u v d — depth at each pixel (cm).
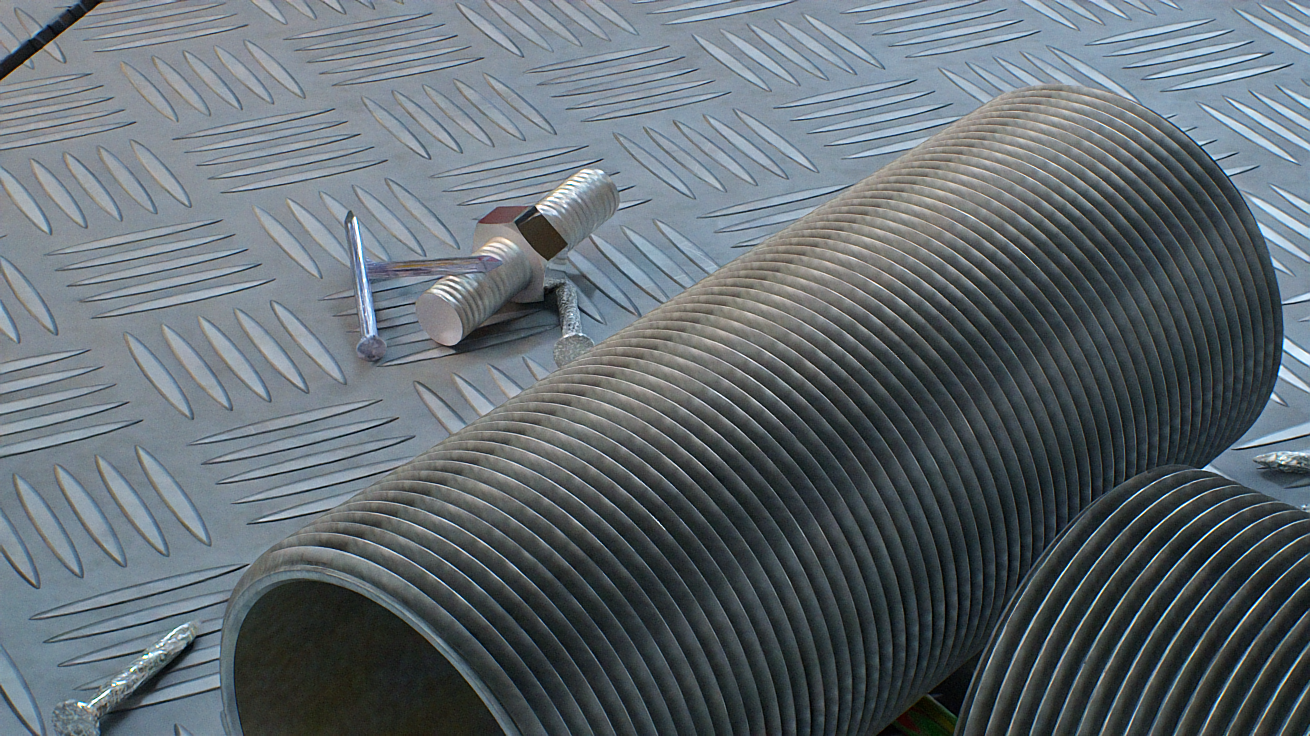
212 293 62.1
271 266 63.2
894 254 46.4
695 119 70.1
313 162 67.8
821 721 42.8
